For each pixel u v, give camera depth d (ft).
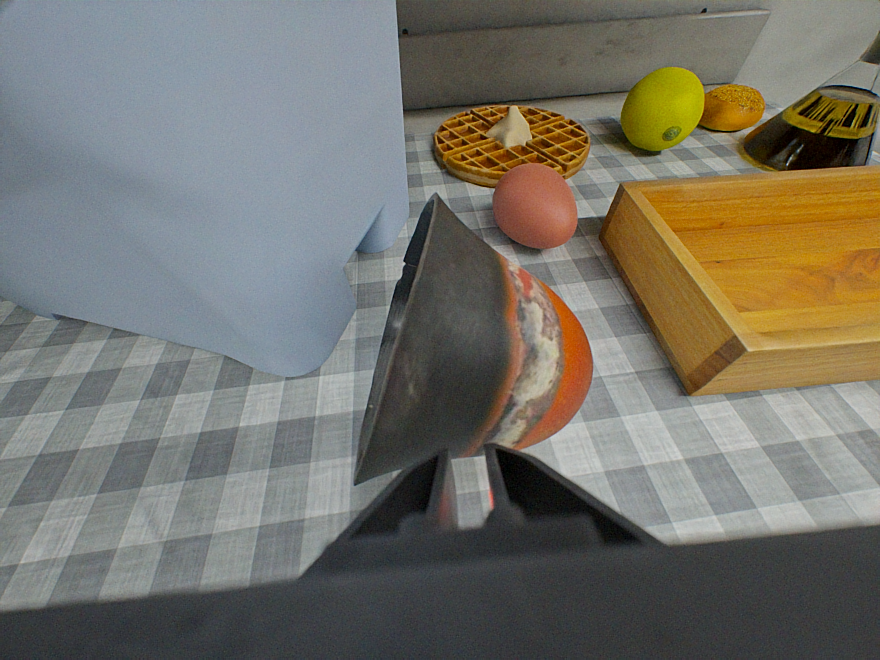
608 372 0.677
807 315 0.706
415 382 0.315
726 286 0.763
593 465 0.569
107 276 0.474
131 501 0.554
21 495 0.564
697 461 0.568
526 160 1.101
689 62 1.542
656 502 0.532
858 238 0.852
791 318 0.702
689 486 0.545
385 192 0.800
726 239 0.864
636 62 1.513
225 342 0.590
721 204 0.830
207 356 0.728
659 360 0.691
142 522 0.535
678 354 0.645
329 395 0.662
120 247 0.388
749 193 0.810
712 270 0.796
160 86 0.286
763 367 0.546
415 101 1.515
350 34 0.527
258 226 0.431
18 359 0.737
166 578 0.489
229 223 0.391
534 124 1.273
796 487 0.540
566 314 0.445
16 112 0.252
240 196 0.393
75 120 0.263
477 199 1.072
